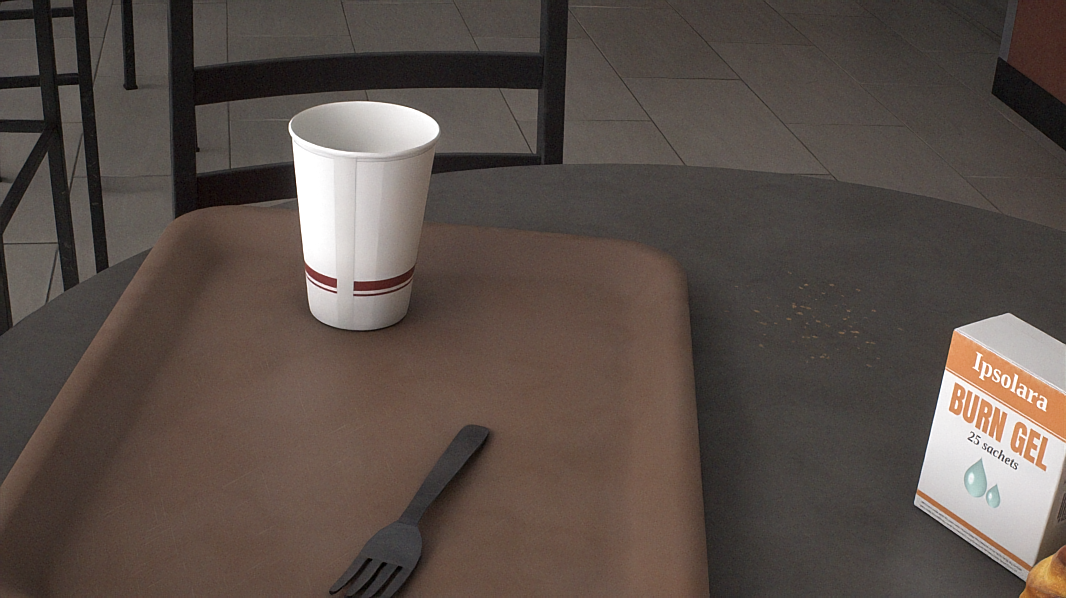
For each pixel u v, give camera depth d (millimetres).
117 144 3069
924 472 714
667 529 661
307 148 786
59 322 824
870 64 3955
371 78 1462
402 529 663
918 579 670
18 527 624
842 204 1059
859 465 754
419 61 1468
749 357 847
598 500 706
